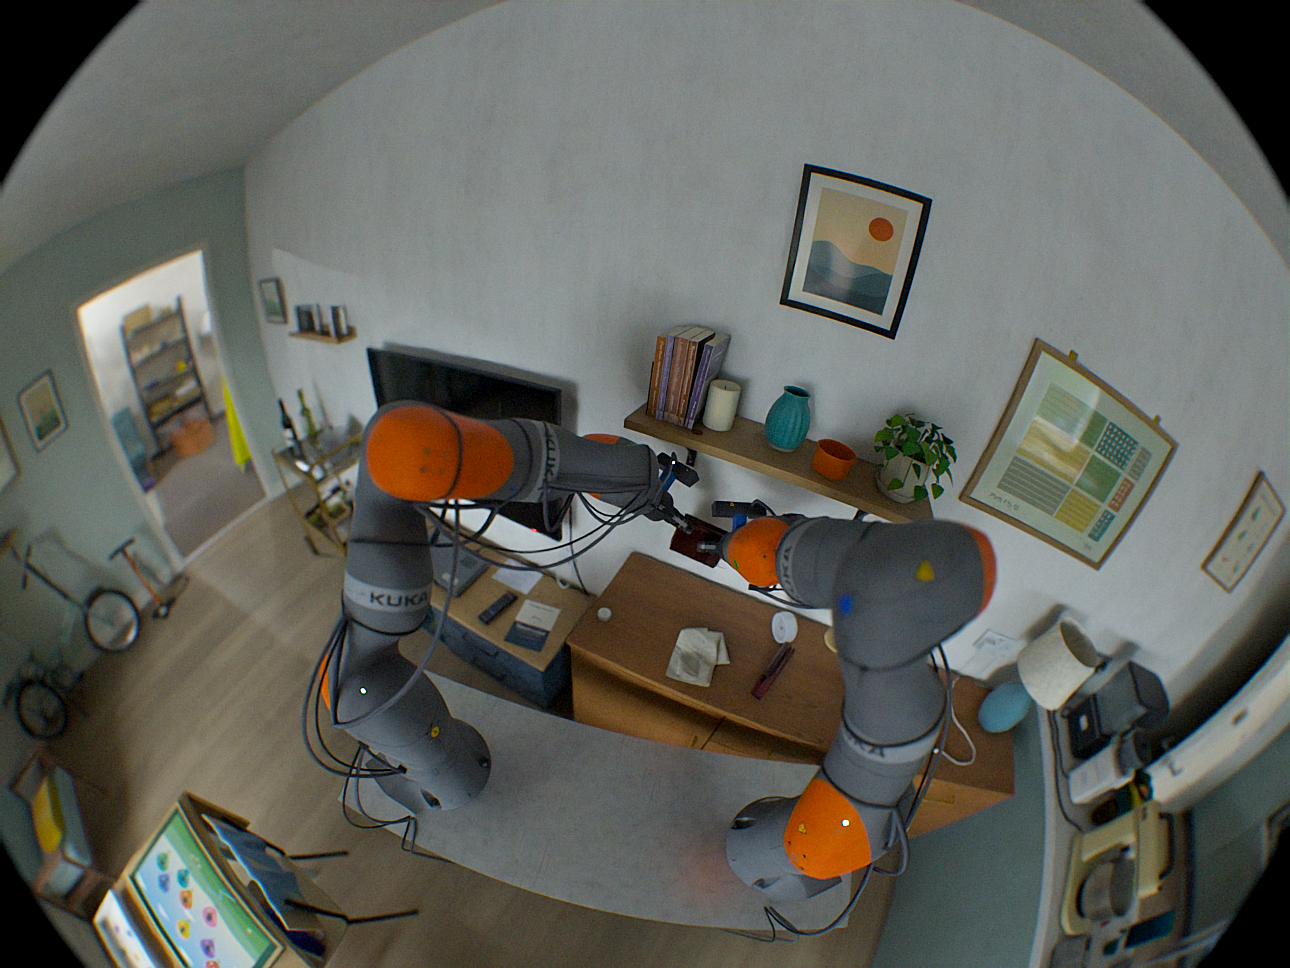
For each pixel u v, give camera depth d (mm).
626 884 630
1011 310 559
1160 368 376
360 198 1040
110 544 1149
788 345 847
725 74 522
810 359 842
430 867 1064
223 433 3216
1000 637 946
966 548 329
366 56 576
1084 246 380
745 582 1295
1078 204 336
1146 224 237
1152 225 225
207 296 1418
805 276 731
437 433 442
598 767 842
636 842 709
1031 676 741
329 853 891
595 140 717
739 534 759
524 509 1402
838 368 824
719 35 457
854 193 574
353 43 461
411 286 1191
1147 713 477
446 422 460
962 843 888
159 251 920
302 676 1556
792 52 435
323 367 1733
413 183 940
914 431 688
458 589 1525
